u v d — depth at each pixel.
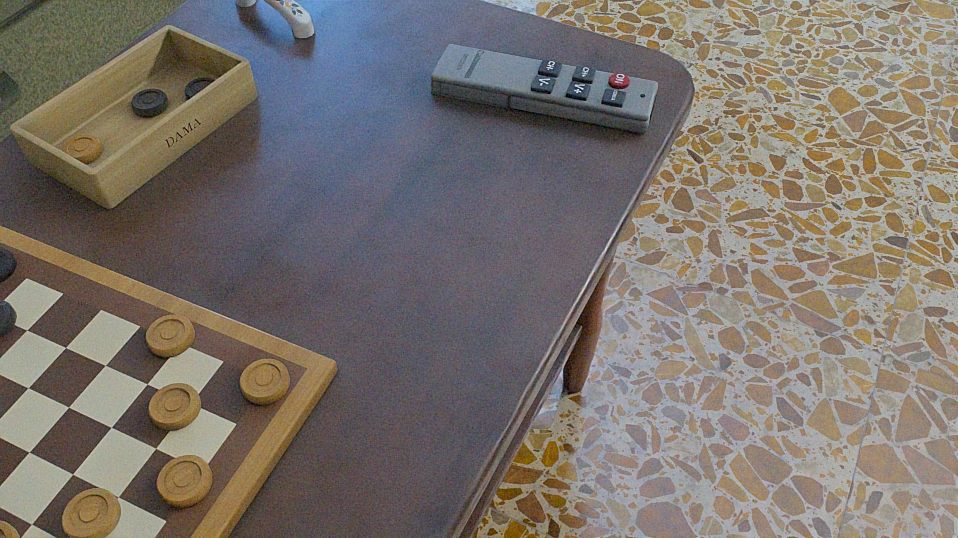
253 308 0.504
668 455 0.920
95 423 0.439
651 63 0.665
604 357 1.006
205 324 0.482
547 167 0.585
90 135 0.591
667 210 1.168
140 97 0.621
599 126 0.614
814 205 1.173
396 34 0.693
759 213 1.163
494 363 0.478
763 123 1.291
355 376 0.472
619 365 0.998
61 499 0.411
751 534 0.860
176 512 0.406
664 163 1.232
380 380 0.470
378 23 0.704
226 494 0.413
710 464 0.912
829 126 1.286
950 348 1.012
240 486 0.415
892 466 0.909
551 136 0.607
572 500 0.886
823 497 0.886
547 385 0.812
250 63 0.667
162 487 0.407
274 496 0.425
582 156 0.593
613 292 1.072
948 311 1.049
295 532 0.412
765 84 1.356
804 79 1.364
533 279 0.518
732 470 0.907
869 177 1.211
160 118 0.615
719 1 1.518
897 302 1.059
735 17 1.484
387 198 0.566
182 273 0.523
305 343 0.487
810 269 1.096
